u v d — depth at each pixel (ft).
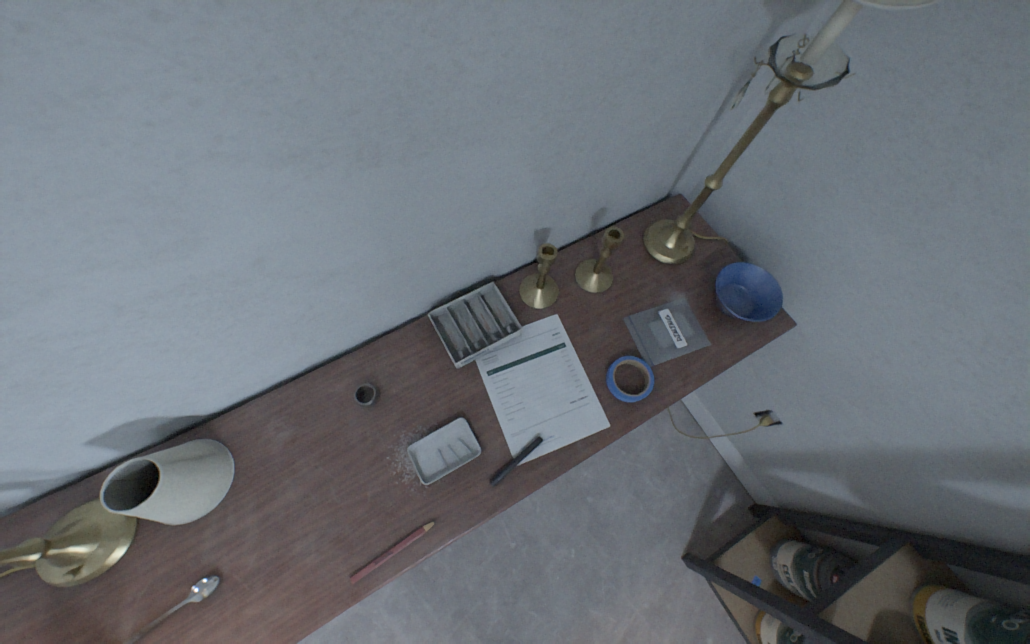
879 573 3.039
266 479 2.360
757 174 2.918
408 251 2.109
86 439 2.107
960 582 3.049
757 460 4.626
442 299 2.835
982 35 1.798
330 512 2.306
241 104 1.103
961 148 1.985
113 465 2.480
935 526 3.078
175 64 0.971
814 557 3.852
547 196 2.356
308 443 2.444
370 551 2.240
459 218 2.090
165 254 1.384
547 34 1.403
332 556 2.225
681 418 5.387
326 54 1.102
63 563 2.099
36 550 1.958
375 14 1.081
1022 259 1.996
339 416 2.511
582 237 3.179
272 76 1.083
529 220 2.496
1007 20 1.733
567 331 2.783
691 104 2.297
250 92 1.089
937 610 2.824
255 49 1.017
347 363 2.641
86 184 1.099
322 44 1.077
